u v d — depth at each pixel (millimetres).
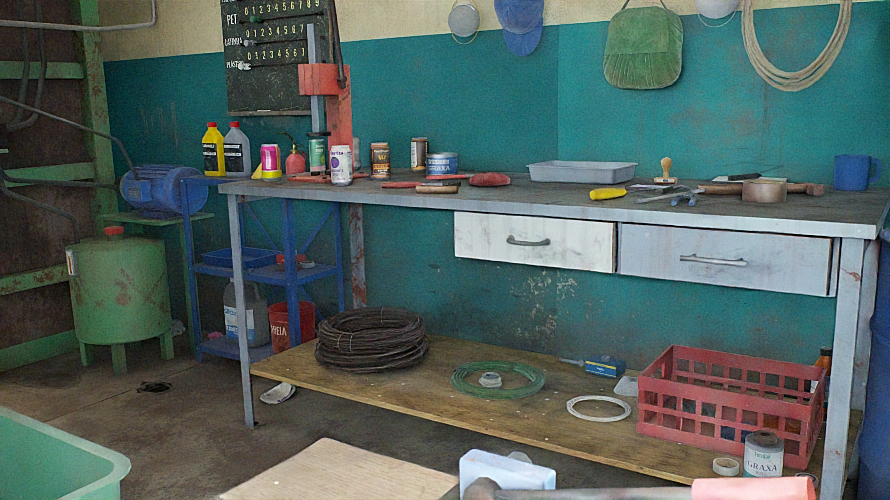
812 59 2088
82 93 3433
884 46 1988
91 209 3556
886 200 1777
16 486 1100
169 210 3302
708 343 2391
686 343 2431
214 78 3425
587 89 2464
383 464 758
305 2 3014
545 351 2724
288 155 3254
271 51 3162
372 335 2510
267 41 3139
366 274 3129
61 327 3482
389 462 761
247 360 2598
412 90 2842
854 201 1773
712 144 2277
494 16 2602
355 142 2868
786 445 1918
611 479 2236
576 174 2258
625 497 541
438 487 710
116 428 2670
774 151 2184
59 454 1019
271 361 2676
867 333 2102
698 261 1629
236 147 3095
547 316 2694
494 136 2684
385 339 2511
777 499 478
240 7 3216
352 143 2616
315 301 3320
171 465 2386
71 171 3391
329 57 2996
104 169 3498
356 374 2530
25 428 1062
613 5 2369
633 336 2527
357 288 3116
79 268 3105
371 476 734
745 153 2230
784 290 1583
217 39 3371
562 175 2285
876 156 2044
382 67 2899
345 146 2335
